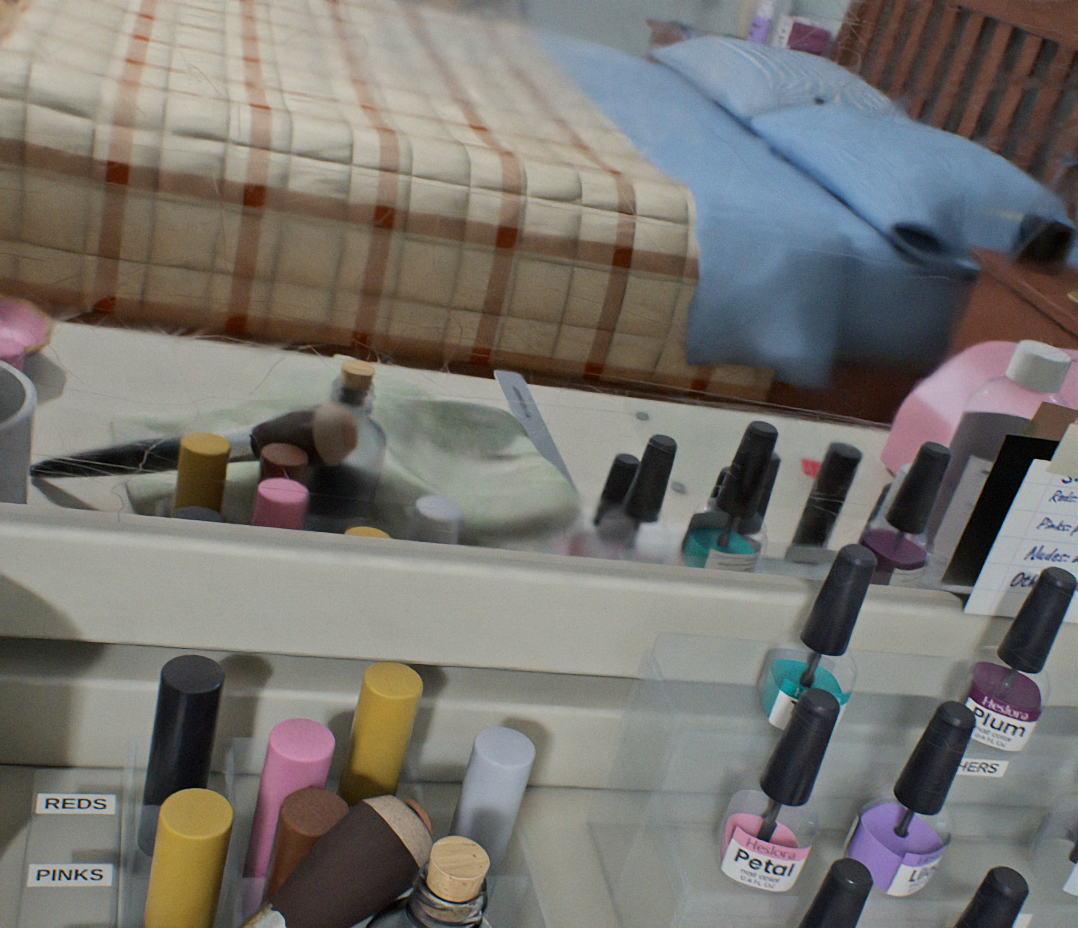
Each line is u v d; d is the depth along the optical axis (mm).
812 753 420
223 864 369
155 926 371
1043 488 497
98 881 404
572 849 496
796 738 420
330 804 378
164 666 415
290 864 372
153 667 469
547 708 504
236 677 475
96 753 470
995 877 412
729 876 438
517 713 500
